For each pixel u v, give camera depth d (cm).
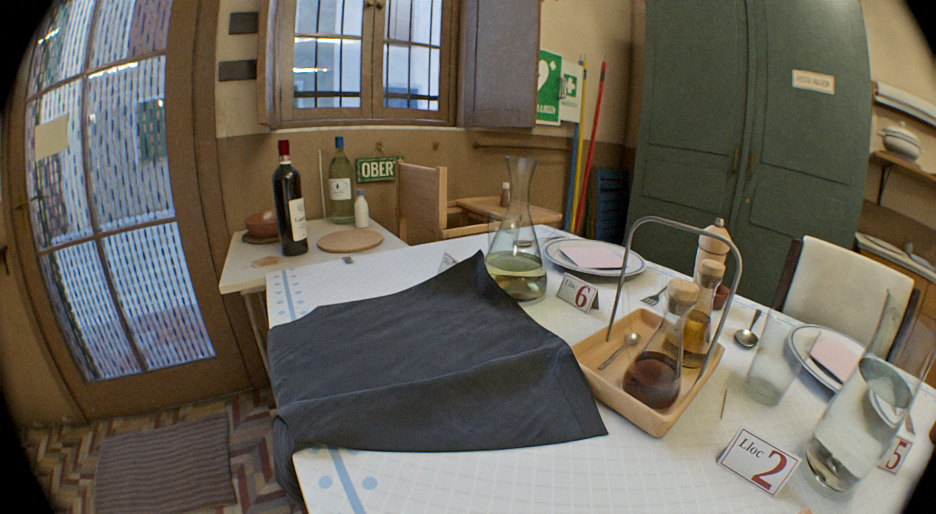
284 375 33.4
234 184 96.1
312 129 106.9
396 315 48.5
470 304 52.8
